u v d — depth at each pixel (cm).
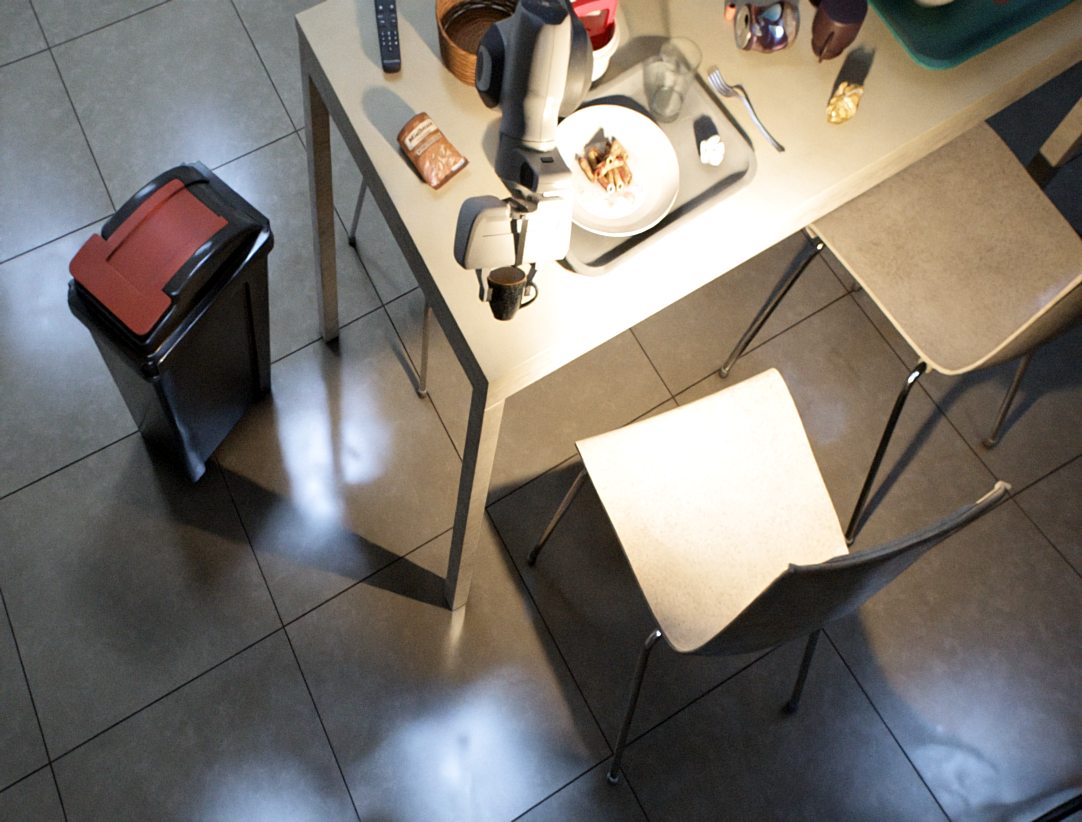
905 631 211.9
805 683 207.2
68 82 274.4
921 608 214.0
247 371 223.2
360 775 198.7
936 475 226.9
